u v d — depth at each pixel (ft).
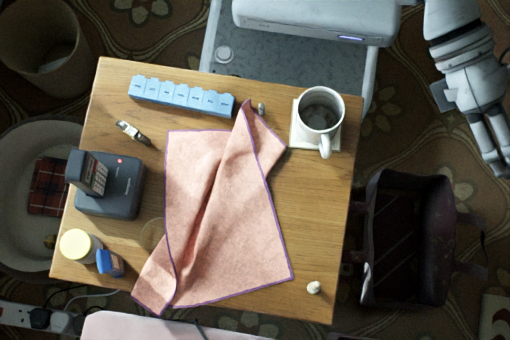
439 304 5.111
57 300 5.803
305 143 3.967
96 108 4.037
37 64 6.205
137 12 6.365
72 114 6.157
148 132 4.003
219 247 3.841
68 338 5.734
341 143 3.979
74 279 3.823
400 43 6.278
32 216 5.887
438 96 2.268
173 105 4.008
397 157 6.047
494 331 5.692
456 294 5.786
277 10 3.821
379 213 5.935
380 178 5.707
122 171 3.803
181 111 4.029
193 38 6.305
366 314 5.757
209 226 3.819
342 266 5.845
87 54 5.793
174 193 3.916
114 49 6.288
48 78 5.504
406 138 6.083
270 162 3.912
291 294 3.795
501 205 5.947
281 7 3.821
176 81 4.069
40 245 5.832
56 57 6.255
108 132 4.005
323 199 3.909
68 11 5.535
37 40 6.032
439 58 2.177
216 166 3.907
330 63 5.386
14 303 5.699
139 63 4.097
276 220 3.876
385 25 3.797
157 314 3.794
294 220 3.884
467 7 2.095
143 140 3.901
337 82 5.352
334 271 3.821
